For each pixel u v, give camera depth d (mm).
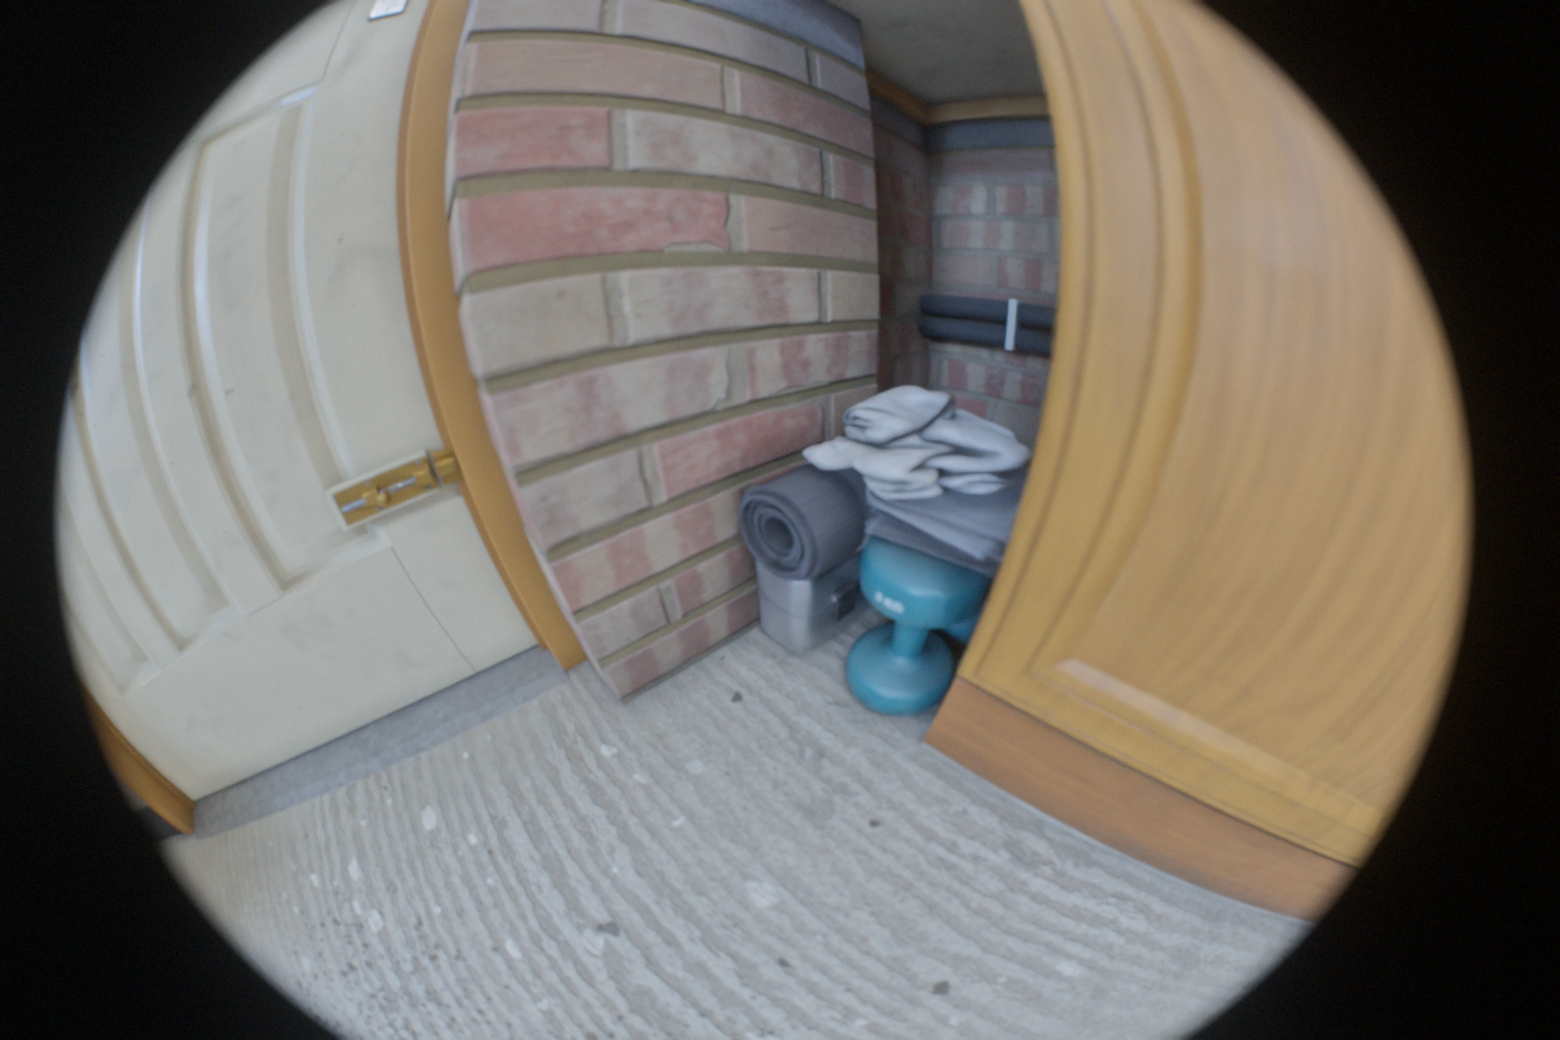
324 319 204
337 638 299
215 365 128
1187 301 91
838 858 267
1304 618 76
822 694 436
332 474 268
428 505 347
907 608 306
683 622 445
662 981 158
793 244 339
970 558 300
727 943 196
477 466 321
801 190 313
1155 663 152
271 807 165
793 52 215
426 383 295
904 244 589
